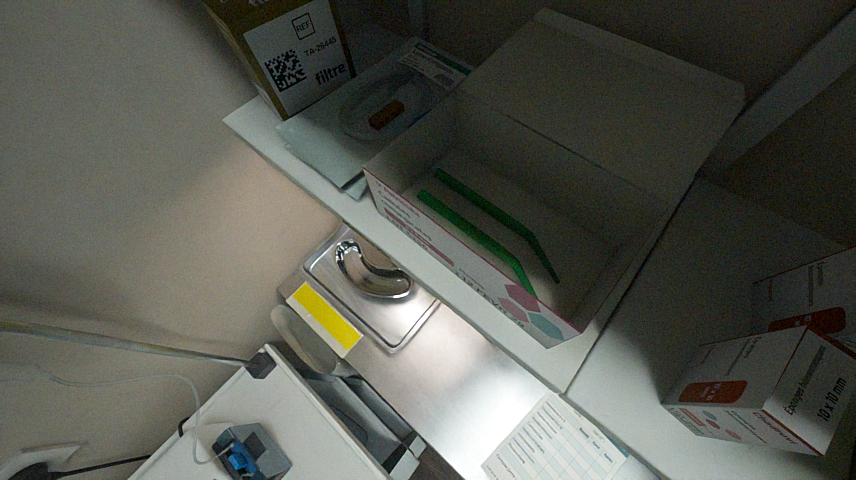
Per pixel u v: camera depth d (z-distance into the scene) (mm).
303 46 333
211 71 364
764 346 189
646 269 280
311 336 779
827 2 203
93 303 411
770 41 232
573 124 259
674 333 255
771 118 252
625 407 233
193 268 499
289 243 642
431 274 289
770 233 289
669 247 288
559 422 544
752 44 239
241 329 682
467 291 280
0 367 371
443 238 240
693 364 236
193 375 647
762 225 293
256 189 505
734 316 258
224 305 600
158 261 447
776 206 307
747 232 291
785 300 233
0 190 289
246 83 401
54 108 286
